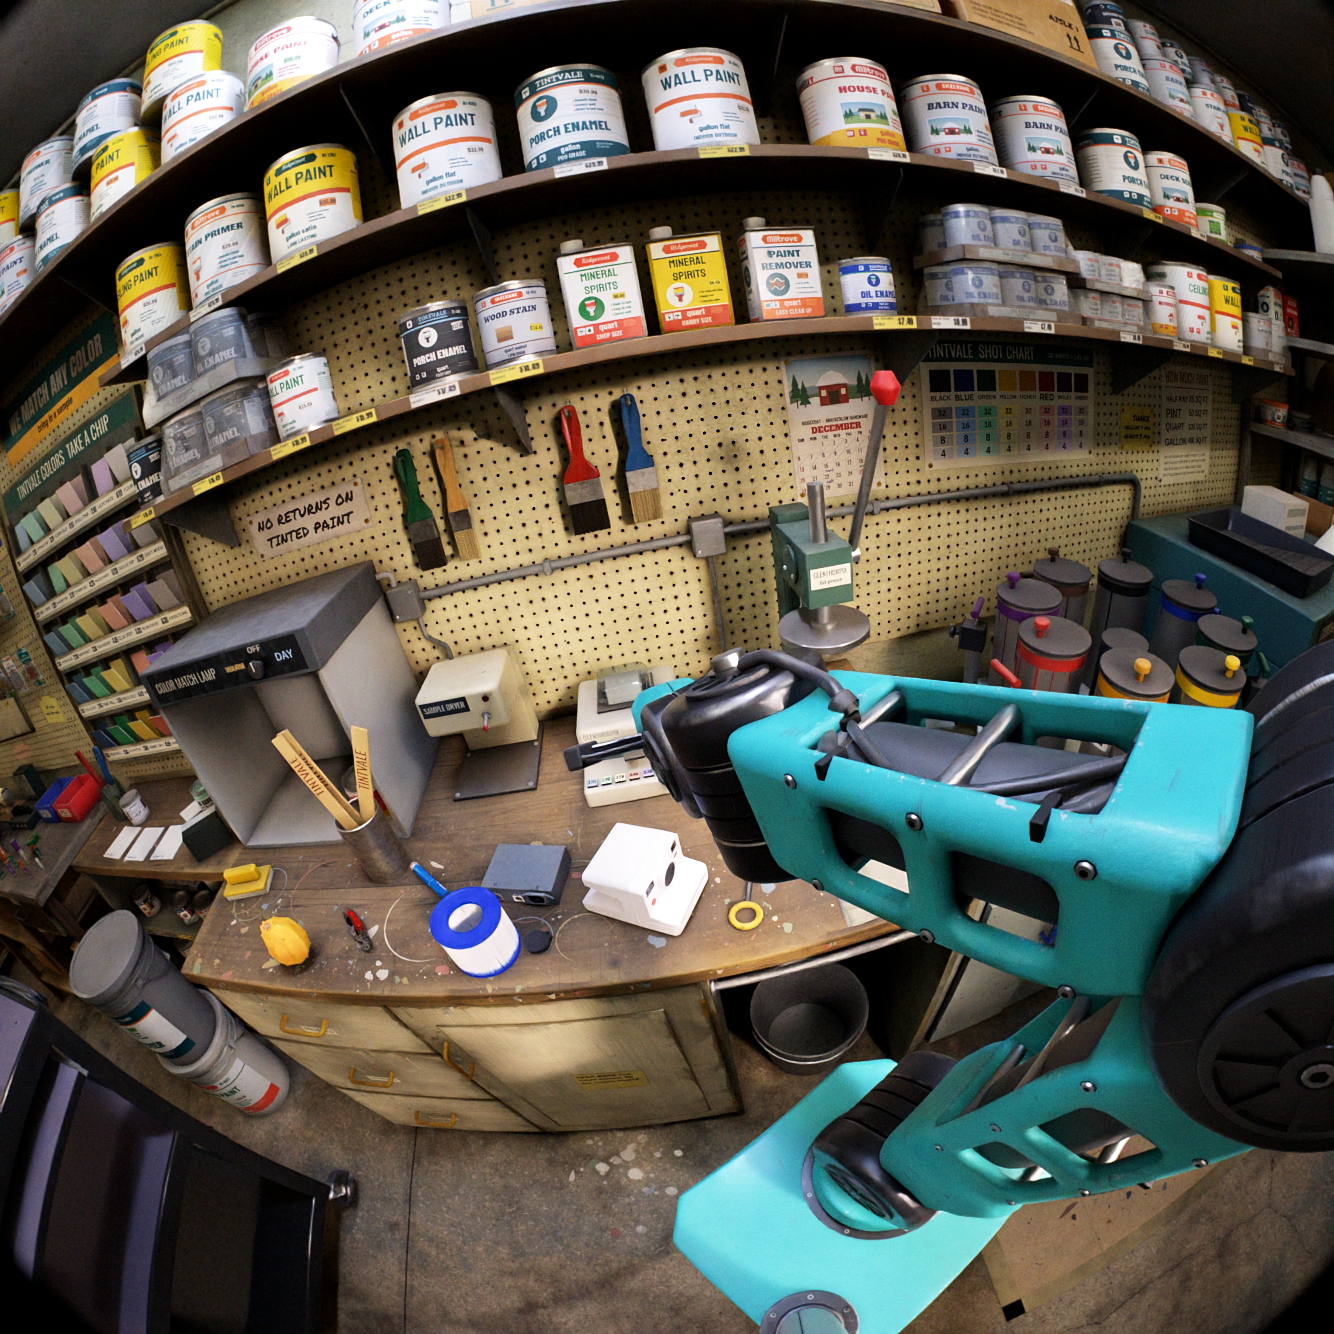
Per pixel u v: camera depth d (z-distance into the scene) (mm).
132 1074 918
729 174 683
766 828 201
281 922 635
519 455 959
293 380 660
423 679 1129
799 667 208
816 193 792
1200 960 56
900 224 825
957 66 580
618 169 606
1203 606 724
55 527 766
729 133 593
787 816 185
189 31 275
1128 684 611
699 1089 873
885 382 570
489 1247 728
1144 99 462
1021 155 638
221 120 428
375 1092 844
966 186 700
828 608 828
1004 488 1070
